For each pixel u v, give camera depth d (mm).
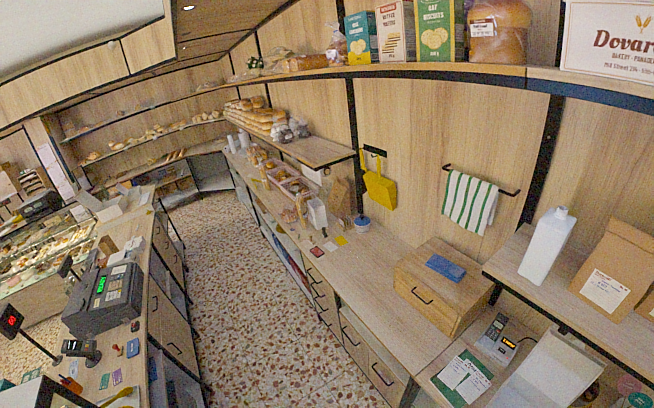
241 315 2160
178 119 4094
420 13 516
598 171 479
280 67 1402
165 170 4288
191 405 1224
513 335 818
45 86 2156
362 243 1463
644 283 300
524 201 717
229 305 2273
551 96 508
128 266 1335
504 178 757
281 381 1605
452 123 861
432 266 970
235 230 3377
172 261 2245
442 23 487
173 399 1248
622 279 340
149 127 3868
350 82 1253
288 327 2007
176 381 1334
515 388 637
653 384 246
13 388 357
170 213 4125
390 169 1296
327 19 1198
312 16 1294
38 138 2516
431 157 1022
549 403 523
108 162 3682
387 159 1286
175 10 1008
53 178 2827
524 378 595
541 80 336
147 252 1663
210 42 2243
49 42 2062
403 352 874
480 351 804
